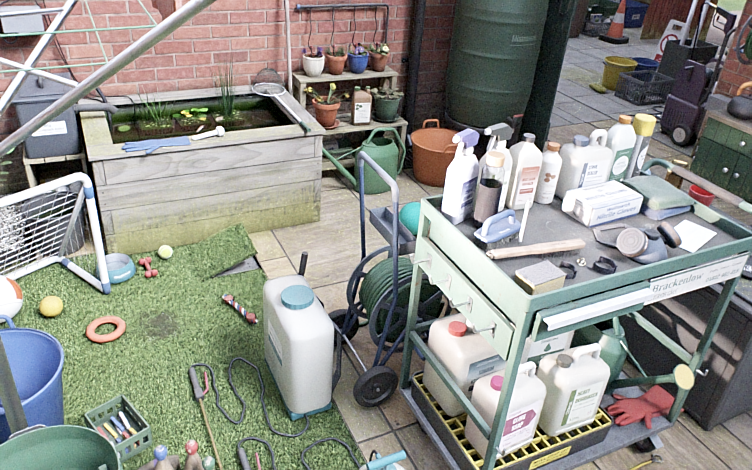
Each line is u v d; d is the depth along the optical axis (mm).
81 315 2682
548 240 1757
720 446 2289
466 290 1695
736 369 2183
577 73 6407
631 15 8403
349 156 3983
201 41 3490
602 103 5625
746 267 2290
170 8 1299
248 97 3696
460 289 1723
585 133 4948
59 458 1610
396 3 3899
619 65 5826
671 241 1688
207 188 3083
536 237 1767
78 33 3202
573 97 5717
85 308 2731
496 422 1674
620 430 2127
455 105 4022
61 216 2899
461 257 1746
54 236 2945
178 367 2448
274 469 2062
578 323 1561
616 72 5878
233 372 2444
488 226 1664
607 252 1723
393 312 2204
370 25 3894
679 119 4849
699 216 1948
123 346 2527
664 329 2443
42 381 2213
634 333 2588
